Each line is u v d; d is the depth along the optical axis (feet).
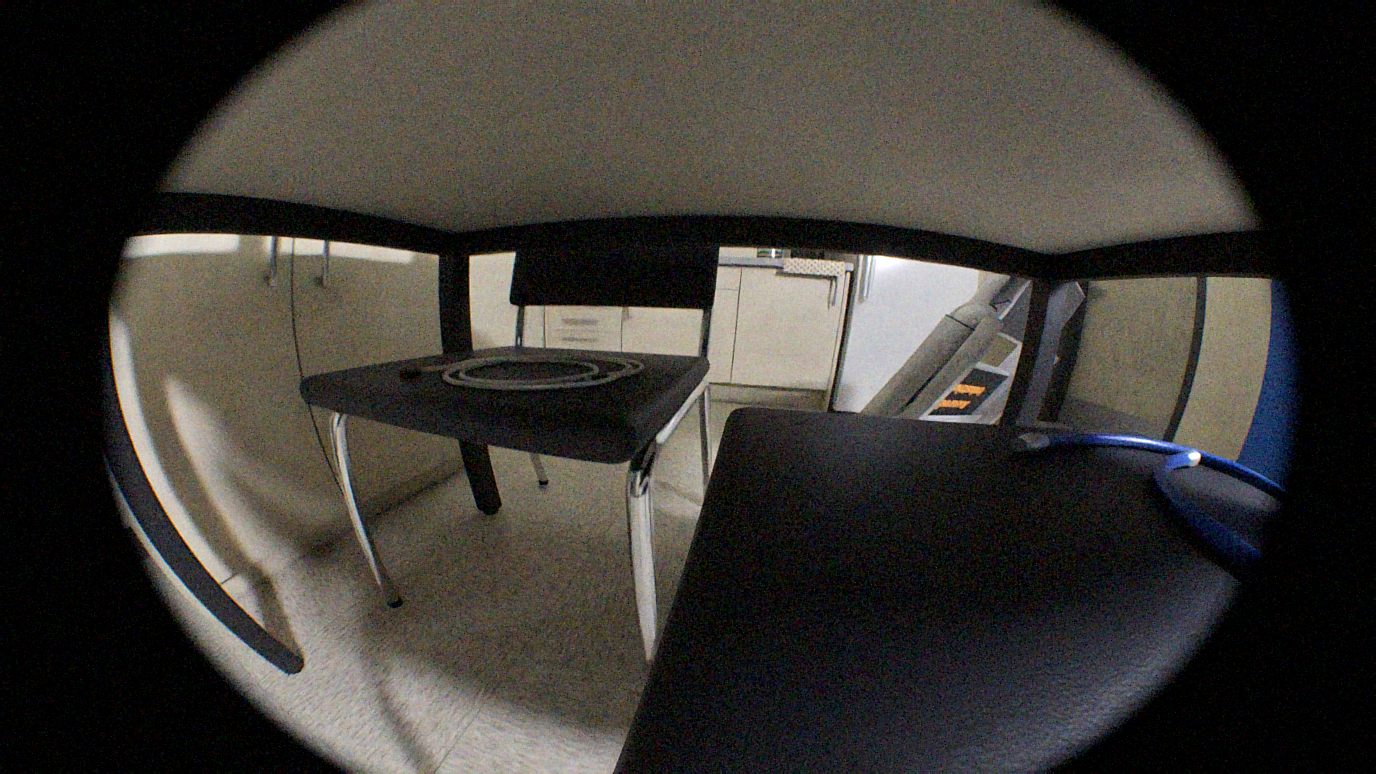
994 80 0.261
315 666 0.530
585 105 0.508
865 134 0.566
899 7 0.166
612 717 0.774
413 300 1.912
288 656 0.446
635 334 5.380
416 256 1.841
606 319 5.380
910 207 0.970
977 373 2.088
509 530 1.937
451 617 1.143
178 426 0.520
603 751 0.600
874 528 0.298
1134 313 3.185
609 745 0.633
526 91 0.428
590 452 0.618
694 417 4.746
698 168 0.852
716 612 0.199
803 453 0.494
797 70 0.375
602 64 0.370
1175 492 0.220
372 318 1.629
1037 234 0.908
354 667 0.642
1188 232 0.361
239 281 0.770
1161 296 2.574
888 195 0.902
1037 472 0.406
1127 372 3.397
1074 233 0.776
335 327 1.391
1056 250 1.008
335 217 0.846
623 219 1.373
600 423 0.617
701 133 0.643
